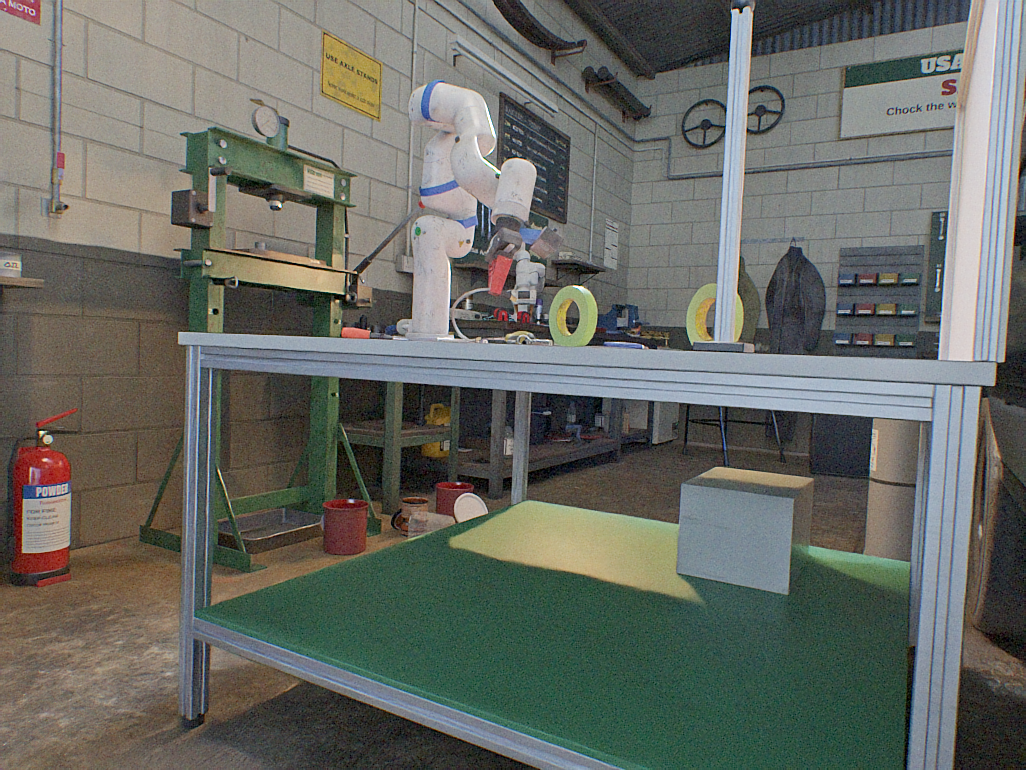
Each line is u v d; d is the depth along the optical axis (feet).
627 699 3.445
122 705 4.621
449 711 3.365
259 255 8.014
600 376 2.945
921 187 17.866
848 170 18.700
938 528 2.344
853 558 6.162
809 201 19.199
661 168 21.284
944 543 2.362
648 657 3.939
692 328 4.379
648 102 21.460
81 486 7.921
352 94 11.185
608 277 20.595
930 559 2.357
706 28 19.142
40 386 7.488
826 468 15.622
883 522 8.369
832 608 4.867
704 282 20.681
